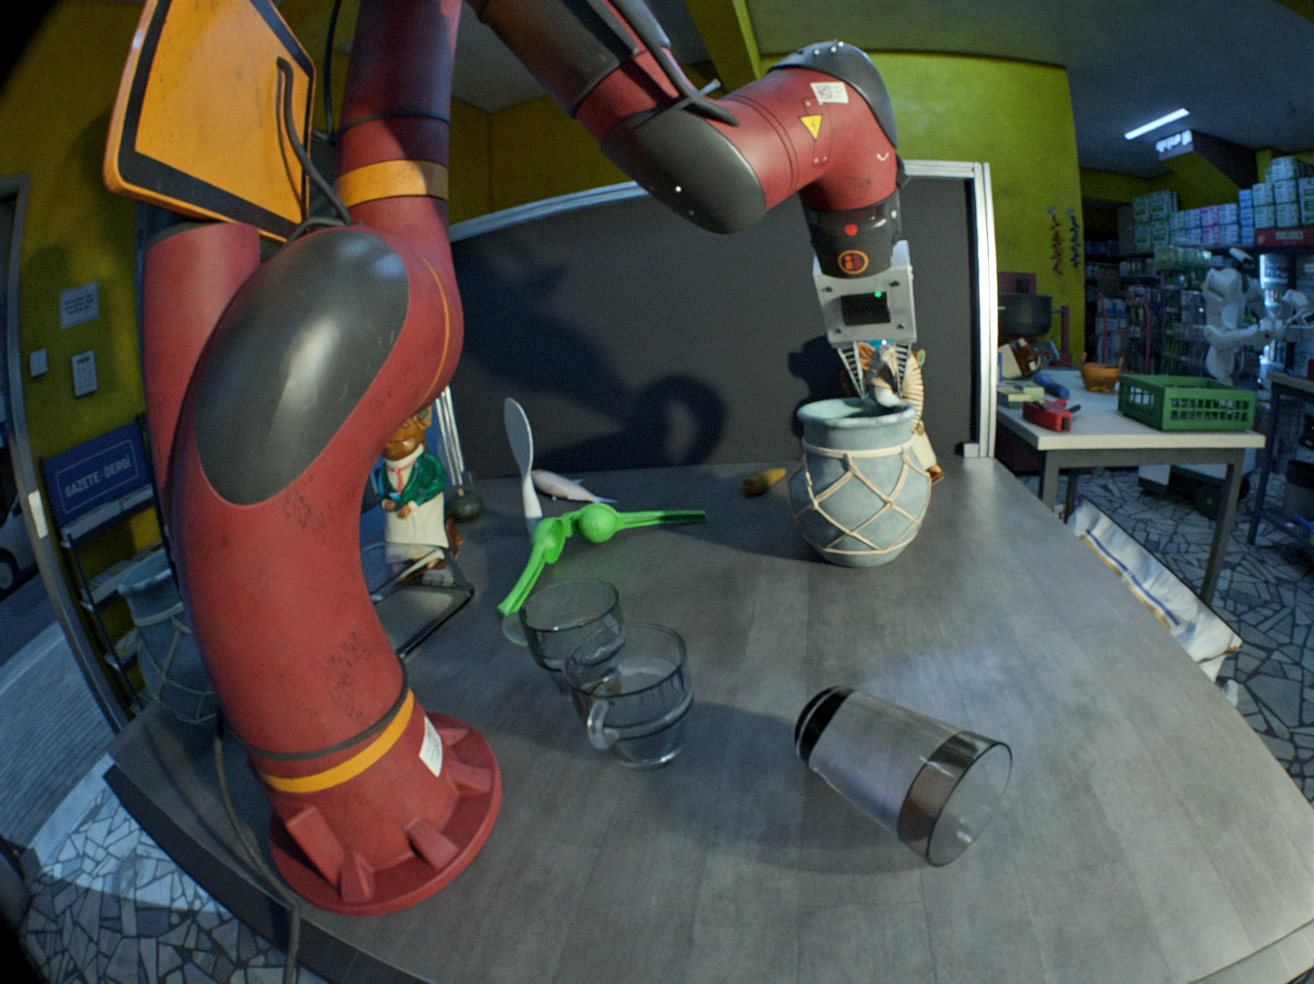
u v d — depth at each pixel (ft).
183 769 0.830
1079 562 1.937
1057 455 3.460
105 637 2.345
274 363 0.520
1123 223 20.193
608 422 3.461
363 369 0.665
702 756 1.198
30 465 1.554
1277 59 5.637
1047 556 2.012
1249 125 9.701
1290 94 6.816
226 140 0.443
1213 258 14.425
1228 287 6.224
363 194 0.960
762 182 0.982
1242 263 6.319
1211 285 6.516
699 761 1.182
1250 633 4.623
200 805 0.744
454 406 3.463
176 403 0.494
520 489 3.331
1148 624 1.494
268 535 0.562
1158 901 0.661
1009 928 0.704
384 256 0.691
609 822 1.003
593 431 3.486
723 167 0.916
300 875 0.669
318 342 0.572
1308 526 5.149
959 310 3.107
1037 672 1.375
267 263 0.563
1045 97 10.006
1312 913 0.469
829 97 0.976
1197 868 0.694
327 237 0.617
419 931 0.669
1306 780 2.658
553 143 11.142
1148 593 2.493
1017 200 11.074
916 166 2.751
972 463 3.215
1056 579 1.838
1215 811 0.802
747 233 3.016
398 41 0.855
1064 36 8.077
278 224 0.724
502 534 2.604
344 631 0.740
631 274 3.125
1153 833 0.809
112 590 2.570
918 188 2.863
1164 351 11.073
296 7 3.073
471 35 6.772
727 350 3.270
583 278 3.139
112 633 2.789
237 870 0.623
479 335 3.282
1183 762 0.958
